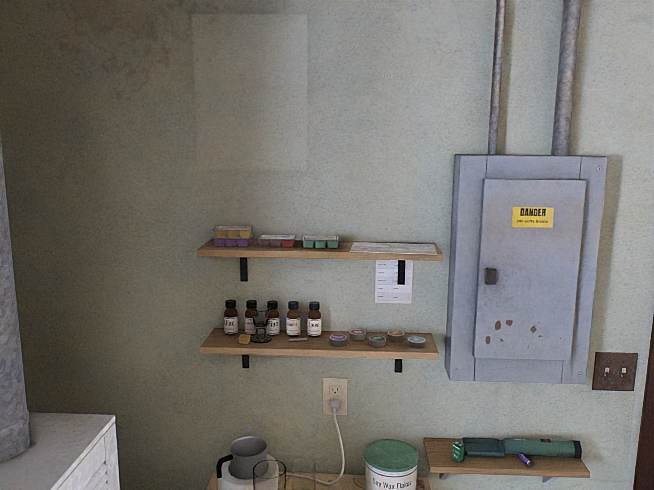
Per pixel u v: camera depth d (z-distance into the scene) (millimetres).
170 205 1560
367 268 1564
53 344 1653
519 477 1656
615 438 1619
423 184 1514
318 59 1469
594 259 1433
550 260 1415
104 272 1605
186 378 1652
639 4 1407
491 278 1411
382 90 1475
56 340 1650
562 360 1486
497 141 1439
